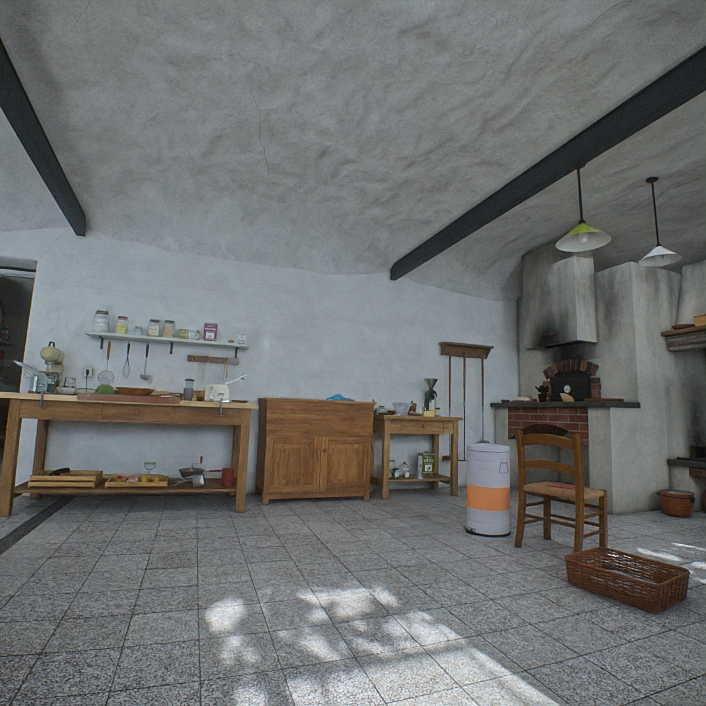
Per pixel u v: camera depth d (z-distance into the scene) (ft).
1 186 11.417
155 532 8.887
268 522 10.154
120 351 12.689
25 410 9.640
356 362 15.256
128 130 9.397
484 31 6.809
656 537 9.497
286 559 7.669
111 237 12.949
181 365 13.238
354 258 15.420
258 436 13.701
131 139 9.771
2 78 6.399
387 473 13.507
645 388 12.780
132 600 5.695
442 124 9.101
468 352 16.831
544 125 8.452
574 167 8.190
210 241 13.868
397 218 13.392
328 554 8.037
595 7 6.107
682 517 11.454
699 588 6.524
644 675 4.247
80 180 10.878
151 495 12.496
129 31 6.817
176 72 7.866
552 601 6.136
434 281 16.736
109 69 7.631
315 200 13.055
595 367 14.124
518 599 6.203
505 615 5.686
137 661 4.297
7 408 22.499
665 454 12.771
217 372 13.587
